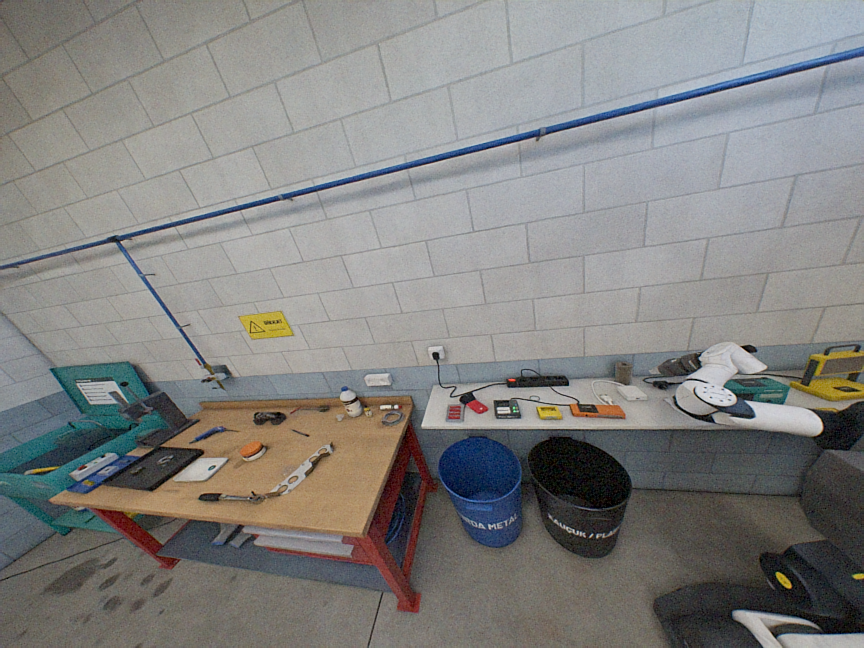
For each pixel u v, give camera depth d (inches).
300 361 59.23
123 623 49.23
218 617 47.84
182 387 71.17
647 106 29.04
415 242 42.78
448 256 42.88
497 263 42.04
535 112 32.92
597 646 37.53
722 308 39.35
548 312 44.23
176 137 41.80
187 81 37.99
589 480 55.22
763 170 31.71
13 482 57.29
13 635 50.12
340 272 47.53
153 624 48.35
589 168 34.52
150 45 36.78
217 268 51.74
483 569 48.66
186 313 58.61
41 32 38.39
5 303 68.00
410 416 55.47
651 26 28.11
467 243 41.45
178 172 44.33
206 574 55.47
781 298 37.44
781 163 31.16
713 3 26.72
